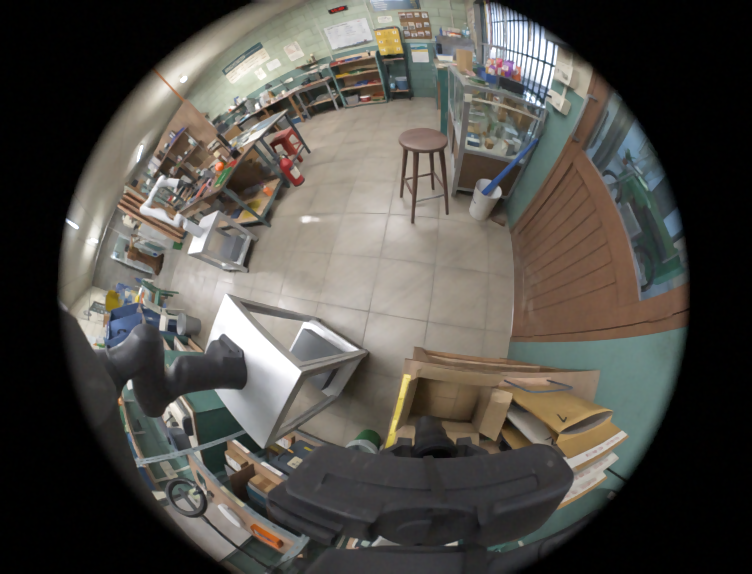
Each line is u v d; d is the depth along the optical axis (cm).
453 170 125.7
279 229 165.0
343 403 114.6
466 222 126.1
